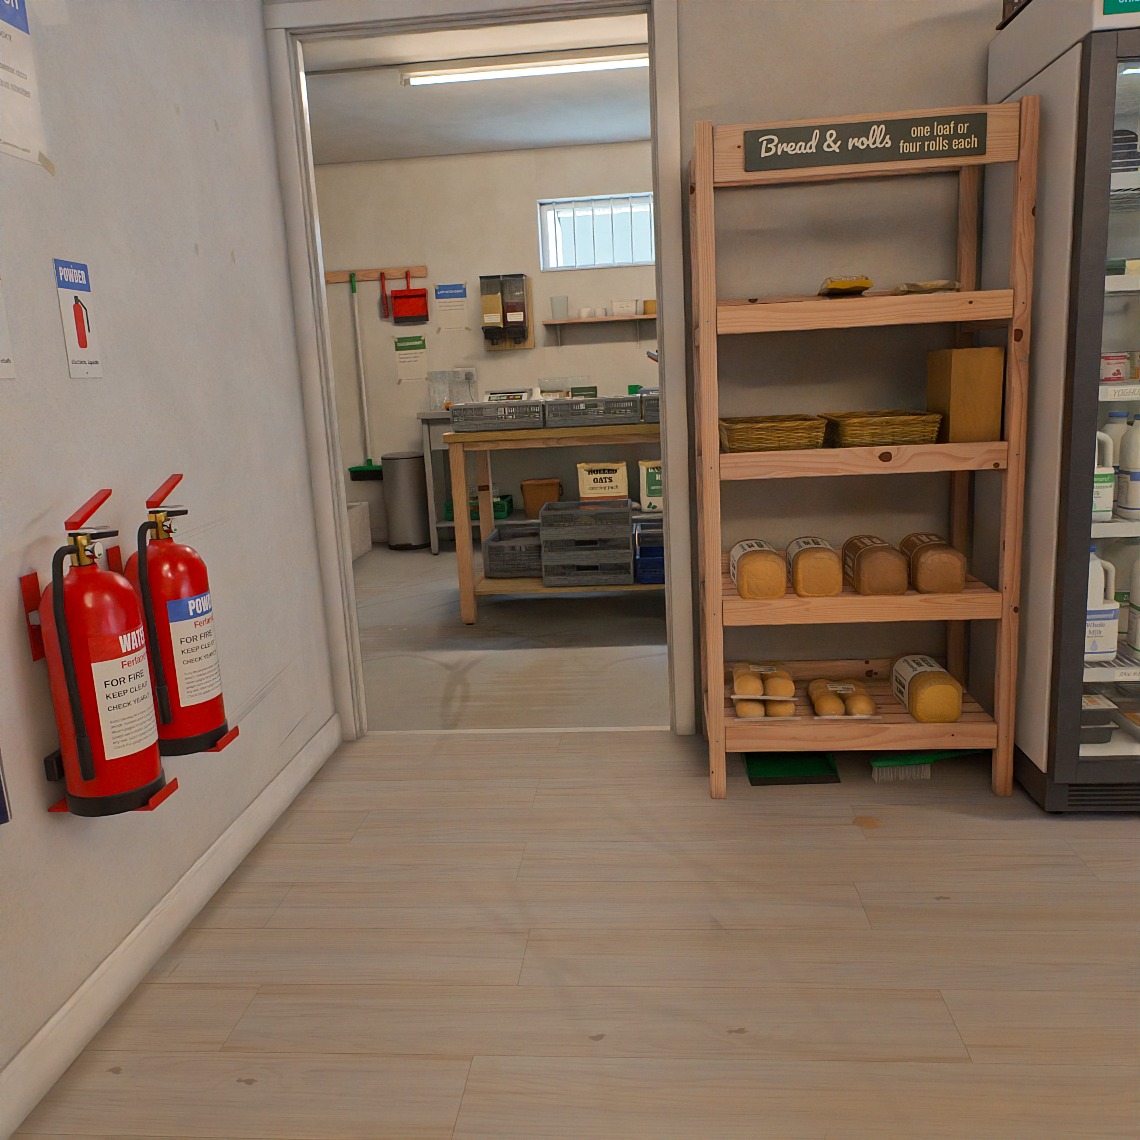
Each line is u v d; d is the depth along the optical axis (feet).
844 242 8.619
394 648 13.330
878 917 6.310
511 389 20.536
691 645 9.419
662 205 8.643
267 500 8.345
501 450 21.788
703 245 7.295
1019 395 7.313
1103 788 7.350
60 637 4.867
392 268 21.152
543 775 8.827
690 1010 5.492
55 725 5.350
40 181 5.381
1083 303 6.553
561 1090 4.931
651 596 15.609
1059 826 7.391
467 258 21.024
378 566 19.419
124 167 6.248
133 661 5.132
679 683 9.505
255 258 8.265
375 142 19.231
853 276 7.977
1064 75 6.657
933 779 8.322
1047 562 7.214
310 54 13.983
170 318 6.774
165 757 6.509
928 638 9.255
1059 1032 5.166
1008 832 7.339
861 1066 4.990
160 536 5.856
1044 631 7.314
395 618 15.034
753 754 9.018
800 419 8.658
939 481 8.958
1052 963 5.748
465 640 13.549
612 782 8.598
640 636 13.286
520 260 20.936
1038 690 7.470
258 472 8.177
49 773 5.242
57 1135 4.812
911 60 8.286
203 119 7.385
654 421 13.490
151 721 5.280
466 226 20.893
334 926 6.536
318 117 17.251
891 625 9.261
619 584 14.114
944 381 7.604
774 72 8.396
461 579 14.198
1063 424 6.850
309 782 8.946
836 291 7.925
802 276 8.706
